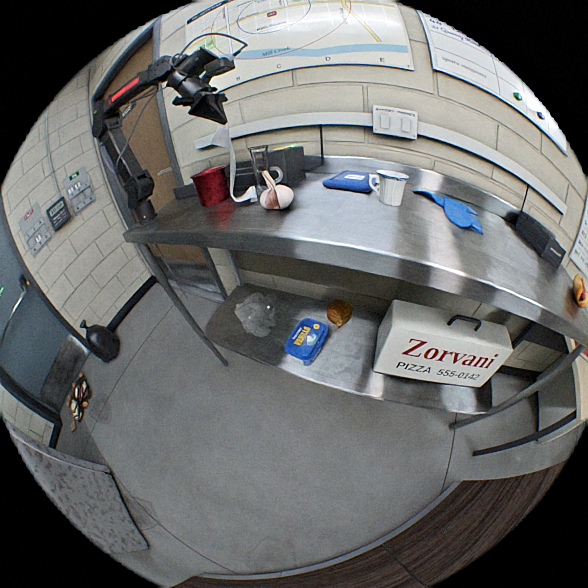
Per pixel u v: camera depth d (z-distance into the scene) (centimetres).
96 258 103.3
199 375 103.5
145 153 69.0
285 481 62.7
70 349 90.5
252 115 42.5
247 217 29.4
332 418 83.0
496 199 29.7
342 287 85.2
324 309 88.9
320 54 20.6
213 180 33.8
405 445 66.8
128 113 44.7
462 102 16.3
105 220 101.6
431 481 48.9
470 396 50.0
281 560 28.5
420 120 28.0
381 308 84.7
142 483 50.8
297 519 47.9
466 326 45.9
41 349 55.6
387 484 54.9
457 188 35.6
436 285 19.3
